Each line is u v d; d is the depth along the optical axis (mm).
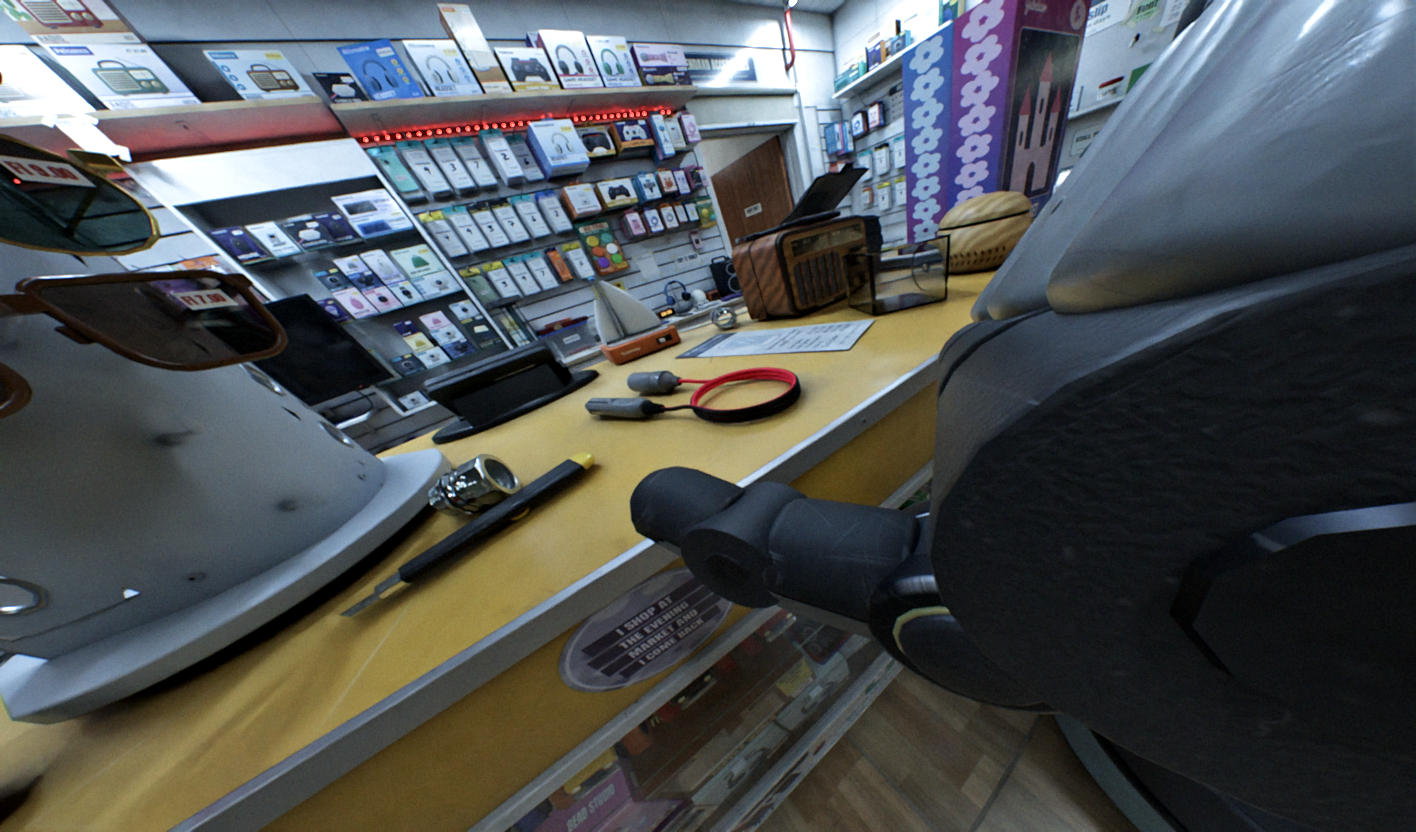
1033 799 542
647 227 1907
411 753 118
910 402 234
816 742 569
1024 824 521
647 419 259
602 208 1759
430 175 1329
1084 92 1550
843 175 475
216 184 1011
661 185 1802
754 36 1862
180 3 921
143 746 108
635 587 150
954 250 396
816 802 614
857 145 2452
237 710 112
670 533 74
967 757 612
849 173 484
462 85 1205
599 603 132
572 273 1854
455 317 1643
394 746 113
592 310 1992
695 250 2196
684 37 1680
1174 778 396
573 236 1783
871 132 2338
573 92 1380
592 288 1942
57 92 790
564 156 1476
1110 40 1402
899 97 2080
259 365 1190
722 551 66
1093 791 530
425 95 1194
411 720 104
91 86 811
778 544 60
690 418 239
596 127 1564
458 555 165
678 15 1626
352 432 1572
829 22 2070
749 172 2678
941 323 277
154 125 906
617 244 1876
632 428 251
